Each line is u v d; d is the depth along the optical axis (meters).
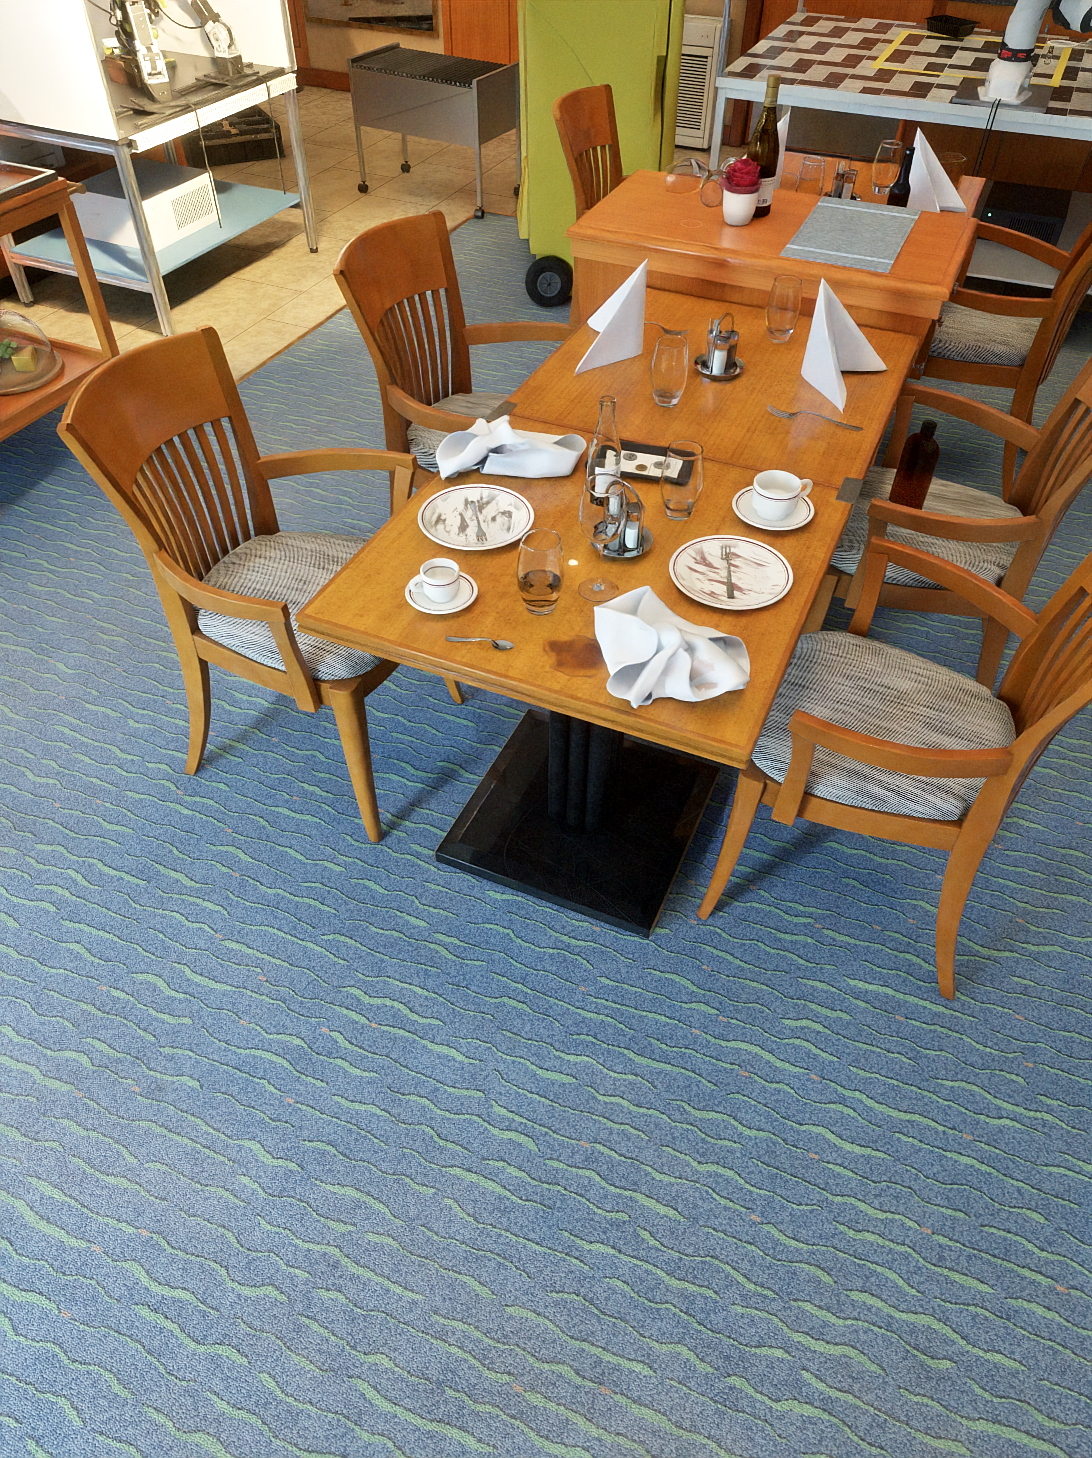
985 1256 1.675
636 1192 1.737
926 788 1.749
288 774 2.405
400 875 2.201
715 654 1.486
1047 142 4.792
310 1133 1.800
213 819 2.304
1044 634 1.816
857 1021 1.971
